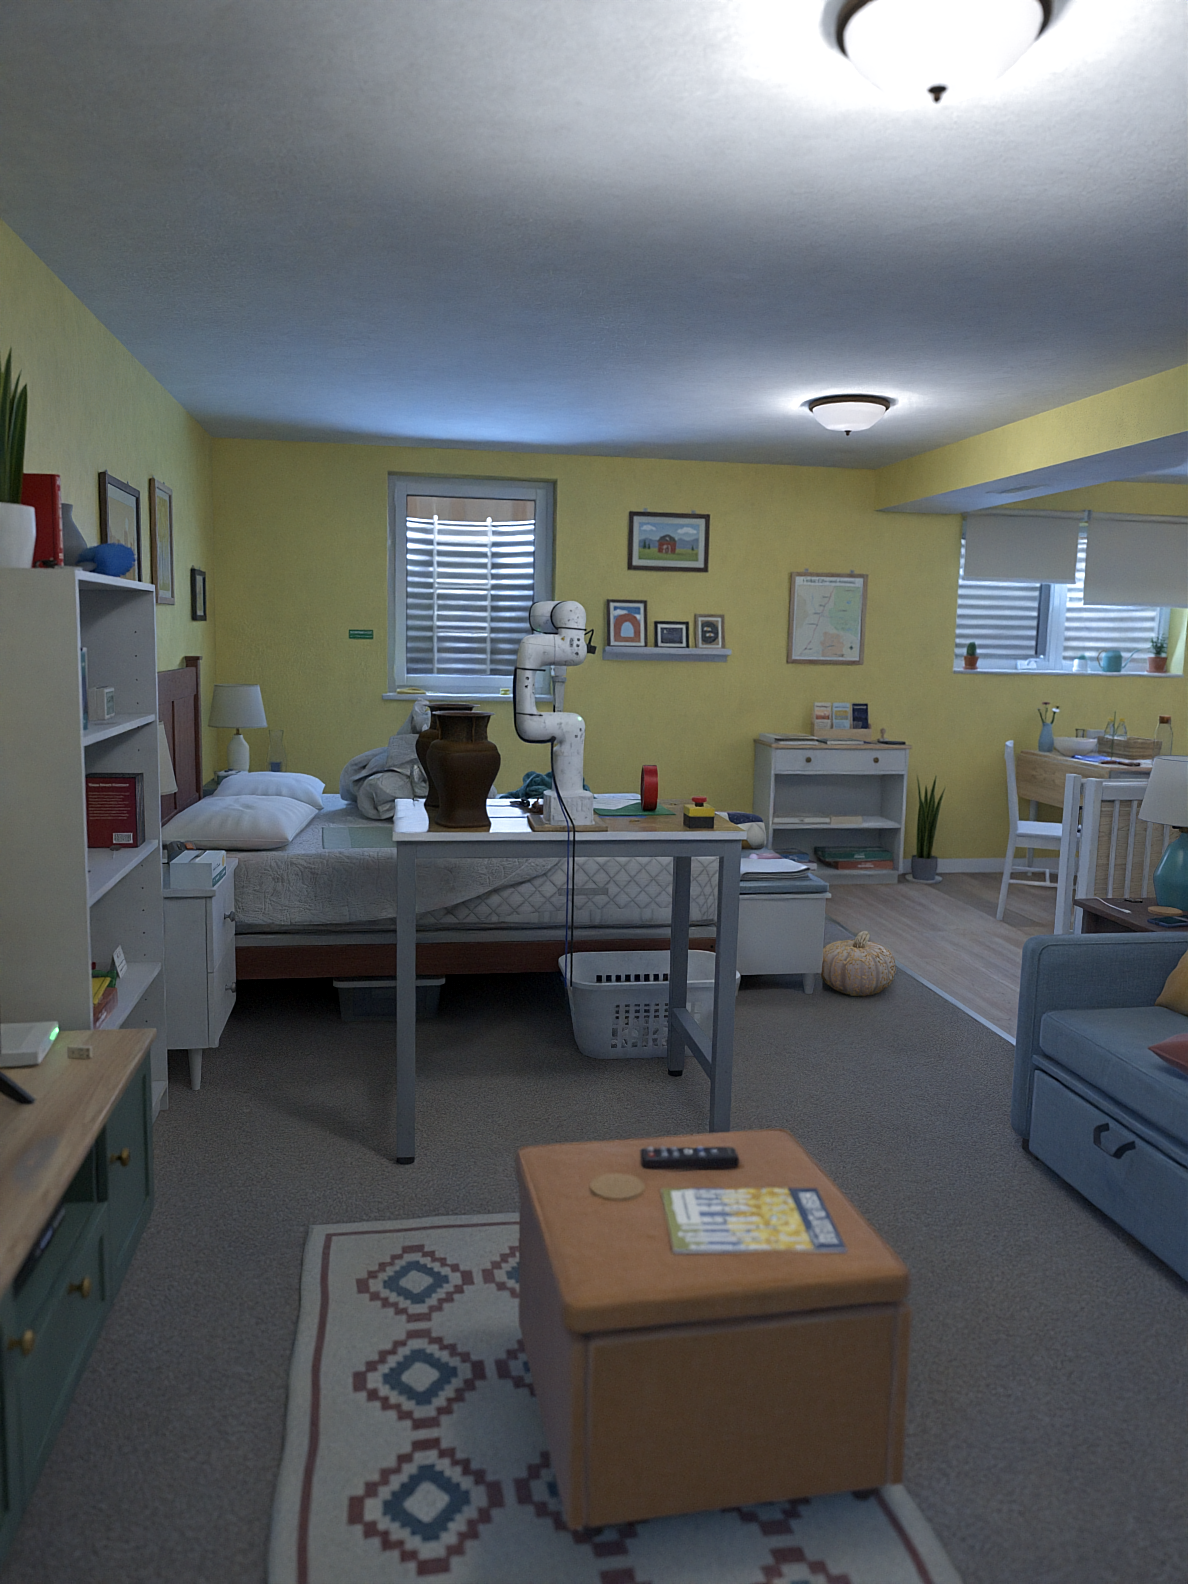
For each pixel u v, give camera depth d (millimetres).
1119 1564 1770
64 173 2578
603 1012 3783
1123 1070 2696
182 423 5284
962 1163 3126
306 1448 1967
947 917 5937
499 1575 1716
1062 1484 1936
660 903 4217
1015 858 7167
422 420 5486
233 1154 3079
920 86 1850
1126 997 3112
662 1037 3842
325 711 6388
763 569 6678
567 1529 1808
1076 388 4487
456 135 2334
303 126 2308
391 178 2563
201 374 4598
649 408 5073
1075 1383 2203
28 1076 2219
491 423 5523
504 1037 4020
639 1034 3826
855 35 1817
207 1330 2306
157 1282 2471
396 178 2562
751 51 1973
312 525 6248
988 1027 4235
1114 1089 2729
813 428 5459
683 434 5701
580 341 3945
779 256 3024
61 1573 1708
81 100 2216
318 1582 1692
